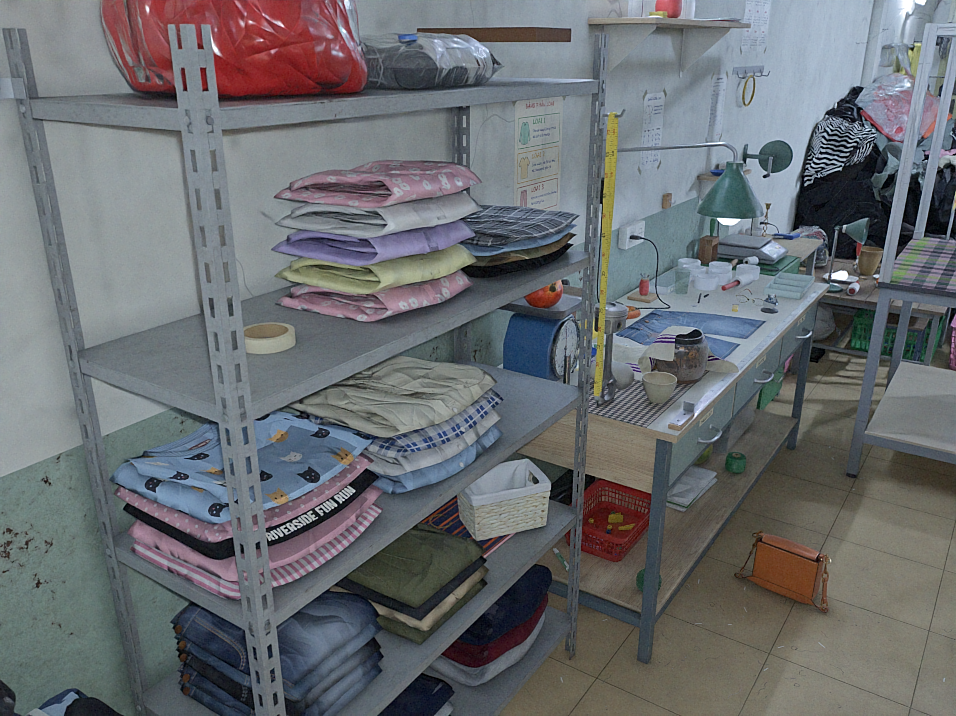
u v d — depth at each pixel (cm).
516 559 214.0
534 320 246.0
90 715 142.7
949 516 330.2
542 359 243.2
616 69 294.9
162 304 156.6
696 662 252.1
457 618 192.0
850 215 542.7
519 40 176.9
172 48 102.1
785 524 324.7
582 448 227.3
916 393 388.1
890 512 333.1
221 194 108.9
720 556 304.4
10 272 131.6
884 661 252.5
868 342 502.3
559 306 246.8
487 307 170.9
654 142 336.8
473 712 214.8
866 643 260.1
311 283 161.2
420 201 165.5
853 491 348.8
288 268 167.9
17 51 121.4
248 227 170.1
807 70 514.0
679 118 354.1
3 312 132.0
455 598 192.9
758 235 457.8
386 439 170.4
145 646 170.1
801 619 271.0
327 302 164.4
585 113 282.2
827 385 457.6
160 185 151.0
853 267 518.5
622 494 300.1
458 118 219.8
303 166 179.3
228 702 161.6
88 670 159.6
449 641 186.9
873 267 501.2
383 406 170.1
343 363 136.7
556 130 267.9
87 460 148.0
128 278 149.4
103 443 152.1
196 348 143.3
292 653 154.7
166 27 113.8
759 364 291.6
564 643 260.1
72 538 150.8
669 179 358.9
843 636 263.2
